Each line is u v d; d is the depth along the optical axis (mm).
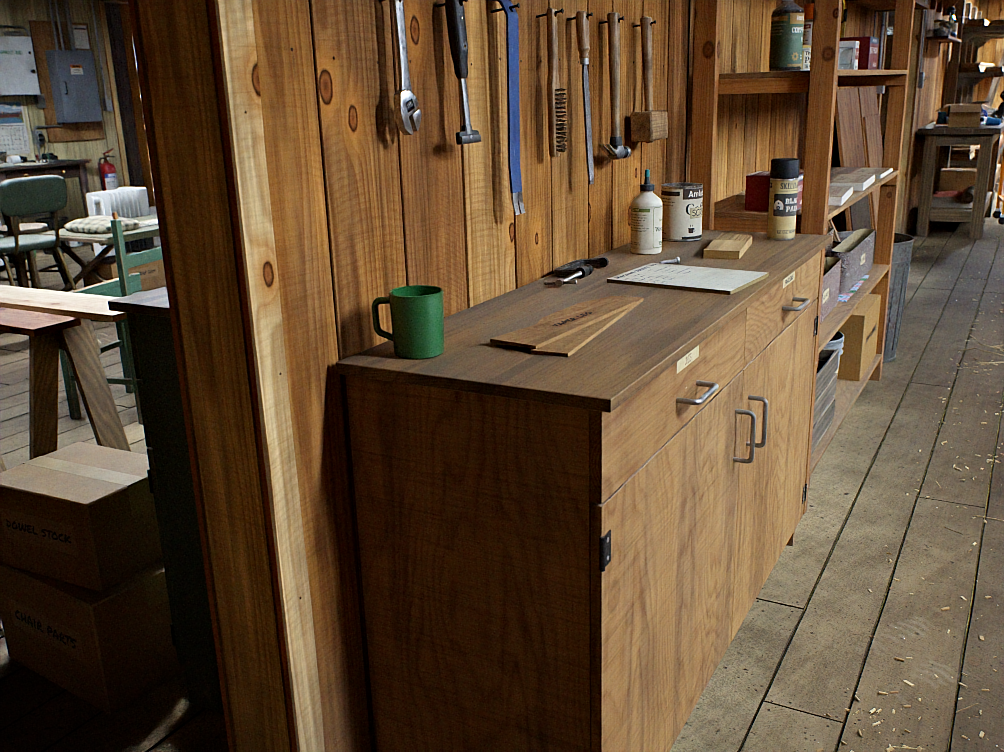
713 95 2629
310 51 1307
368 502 1481
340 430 1465
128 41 10899
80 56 8313
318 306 1385
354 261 1447
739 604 2064
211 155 1203
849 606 2337
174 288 1302
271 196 1274
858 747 1844
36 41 8072
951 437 3402
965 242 7312
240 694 1474
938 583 2428
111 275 6201
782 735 1884
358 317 1472
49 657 2101
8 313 2653
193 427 1361
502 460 1335
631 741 1509
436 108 1592
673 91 2581
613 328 1552
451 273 1694
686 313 1637
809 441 2765
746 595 2114
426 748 1567
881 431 3479
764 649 2172
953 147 9062
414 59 1522
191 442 1368
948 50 8459
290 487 1352
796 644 2186
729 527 1906
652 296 1776
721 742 1871
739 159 3220
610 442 1276
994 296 5522
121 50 10909
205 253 1254
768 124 3501
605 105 2197
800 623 2270
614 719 1424
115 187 8751
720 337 1687
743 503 1987
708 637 1861
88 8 8488
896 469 3140
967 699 1977
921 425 3527
